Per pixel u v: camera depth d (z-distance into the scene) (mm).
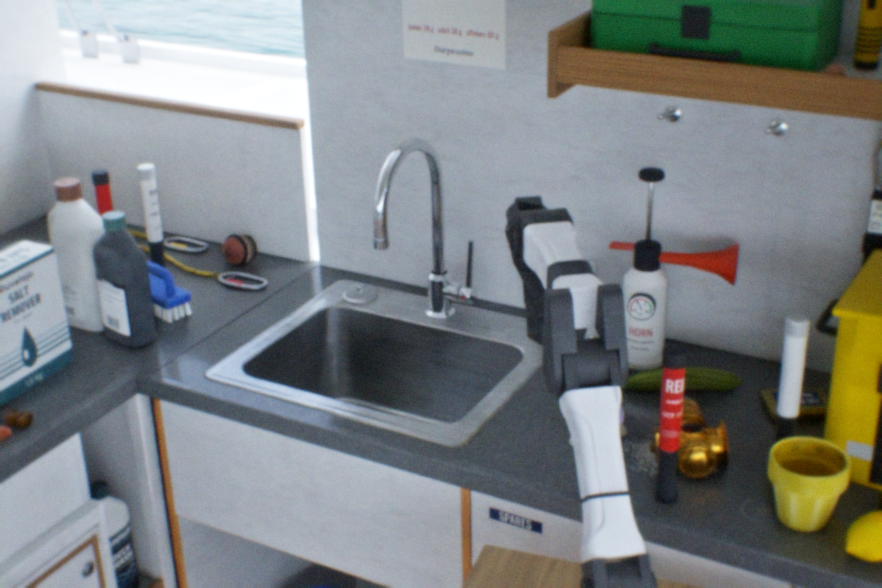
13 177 2676
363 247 2403
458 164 2220
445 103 2184
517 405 1956
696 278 2075
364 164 2324
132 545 2174
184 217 2610
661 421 1655
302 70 3607
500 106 2132
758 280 2021
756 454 1810
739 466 1782
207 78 3637
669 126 1993
